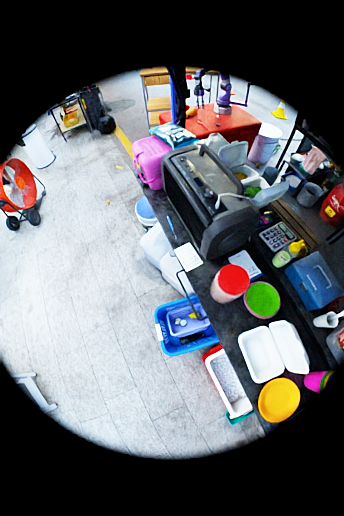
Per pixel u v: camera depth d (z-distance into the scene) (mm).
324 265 633
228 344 616
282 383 534
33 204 2044
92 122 2771
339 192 1187
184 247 787
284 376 556
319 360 586
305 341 598
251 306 644
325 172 1394
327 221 1422
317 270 627
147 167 776
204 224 569
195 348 1208
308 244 1326
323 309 641
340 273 1237
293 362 520
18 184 1770
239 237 646
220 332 635
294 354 515
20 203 1917
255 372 564
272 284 726
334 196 1239
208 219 551
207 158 673
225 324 646
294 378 549
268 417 485
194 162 665
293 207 1519
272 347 577
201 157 677
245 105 1167
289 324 495
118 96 3617
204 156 679
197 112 1265
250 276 707
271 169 1576
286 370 564
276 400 519
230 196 584
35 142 2162
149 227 1661
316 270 627
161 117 1263
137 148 784
